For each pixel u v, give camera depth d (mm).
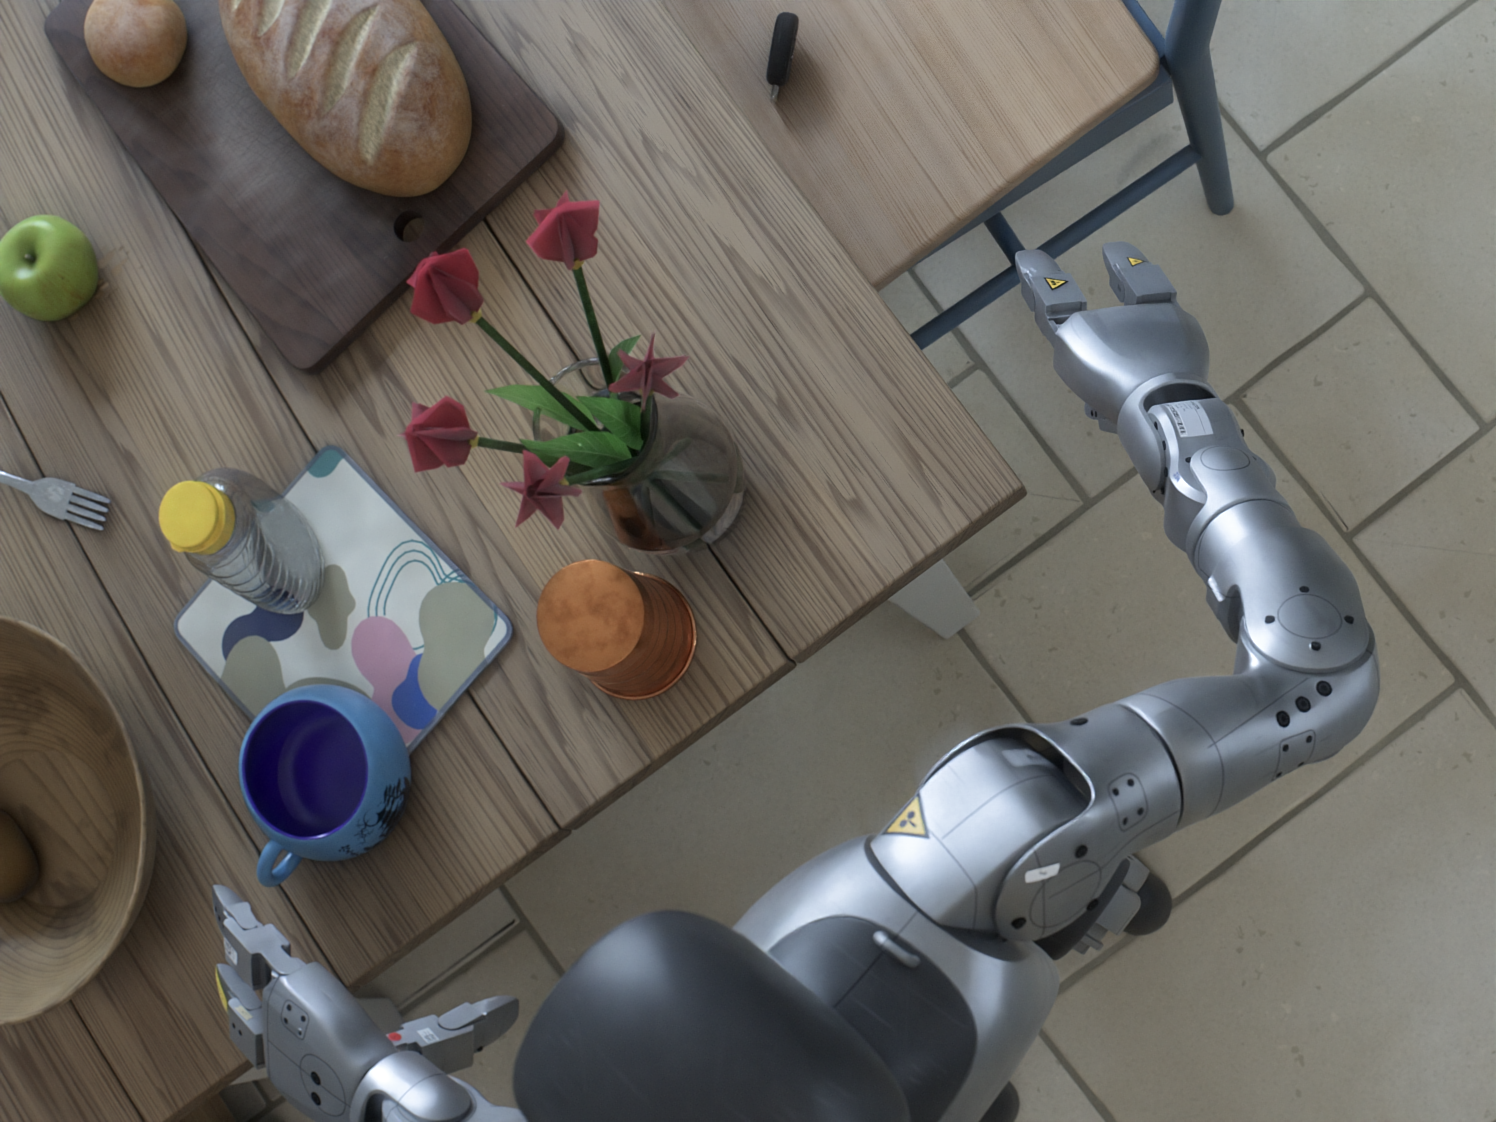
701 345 1380
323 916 1277
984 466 1356
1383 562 2088
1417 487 2109
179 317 1388
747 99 1736
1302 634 1057
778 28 1701
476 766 1305
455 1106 1032
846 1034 761
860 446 1361
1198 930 1992
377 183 1356
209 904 1278
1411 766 2033
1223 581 1115
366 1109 1050
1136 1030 1966
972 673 2062
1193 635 2070
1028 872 924
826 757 2040
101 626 1329
